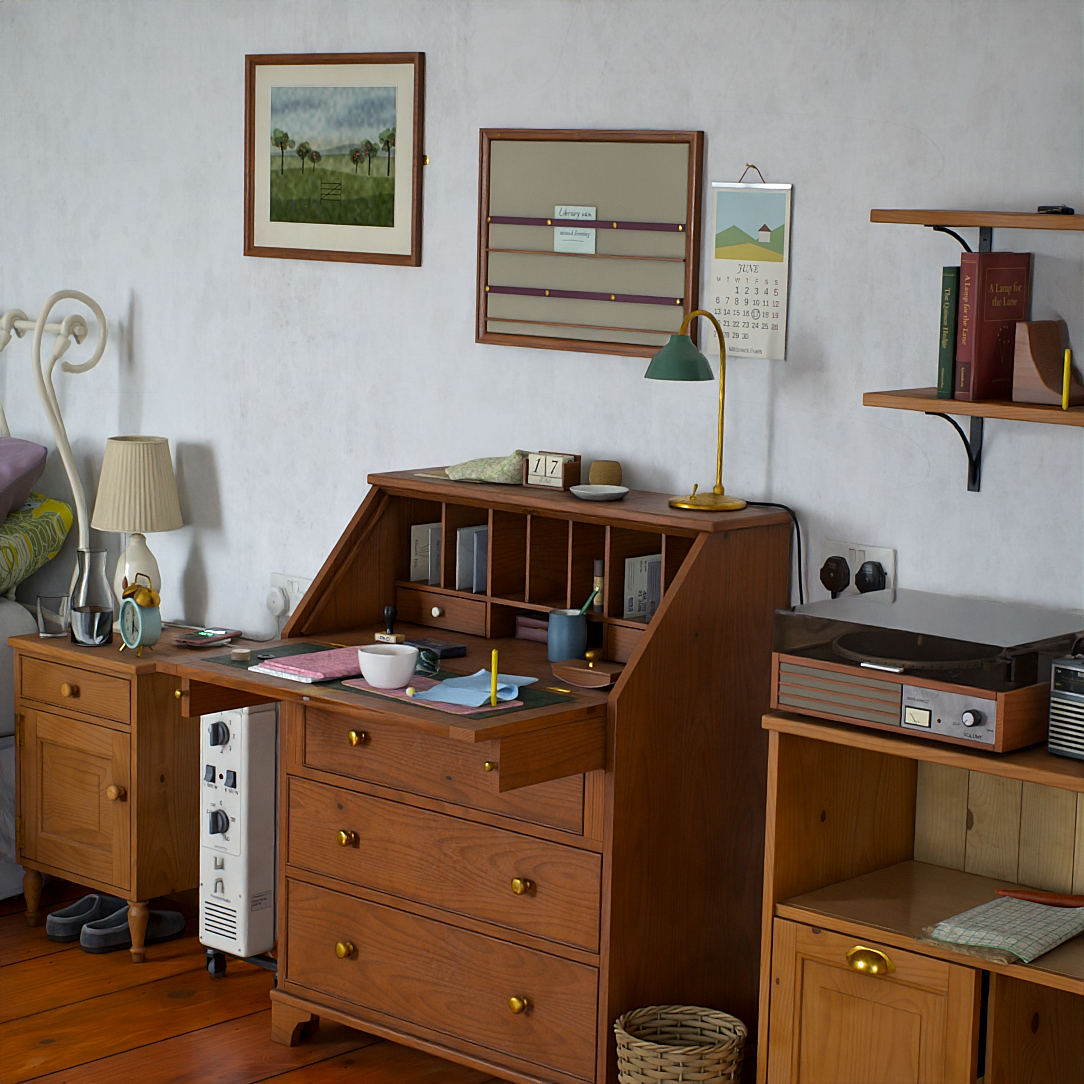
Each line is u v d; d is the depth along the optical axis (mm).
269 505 5420
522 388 4911
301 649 4595
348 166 5161
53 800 5378
